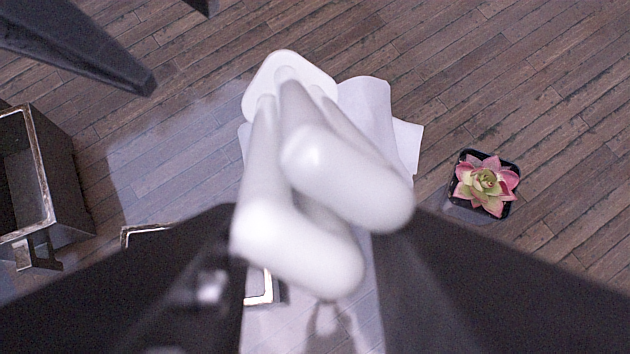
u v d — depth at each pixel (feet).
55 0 0.324
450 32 1.644
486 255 0.179
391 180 0.210
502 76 1.591
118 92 1.580
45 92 1.582
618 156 1.501
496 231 1.430
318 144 0.198
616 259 1.402
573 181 1.477
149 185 1.480
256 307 1.366
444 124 1.538
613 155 1.502
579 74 1.592
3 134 1.346
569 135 1.524
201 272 0.191
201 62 1.613
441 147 1.513
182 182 1.482
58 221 1.202
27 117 1.279
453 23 1.655
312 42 1.634
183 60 1.615
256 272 1.331
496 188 1.275
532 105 1.557
